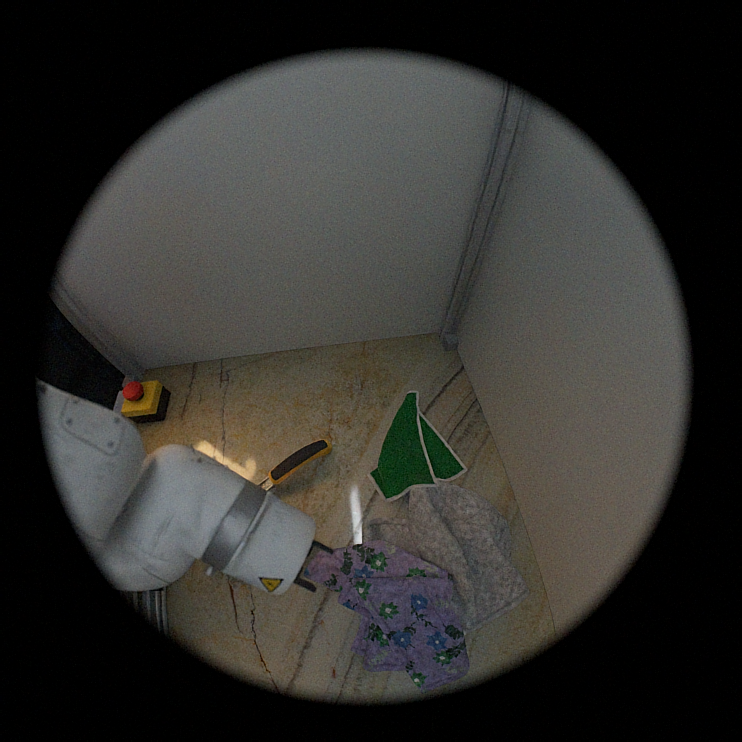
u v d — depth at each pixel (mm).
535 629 366
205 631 367
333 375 623
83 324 456
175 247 413
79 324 459
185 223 386
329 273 505
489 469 509
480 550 402
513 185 371
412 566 388
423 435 544
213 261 447
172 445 233
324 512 472
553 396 362
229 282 486
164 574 195
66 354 1735
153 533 193
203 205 371
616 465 269
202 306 518
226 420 565
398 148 351
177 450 226
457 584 381
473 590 365
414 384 610
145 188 331
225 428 555
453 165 378
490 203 403
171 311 513
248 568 217
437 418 566
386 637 353
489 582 389
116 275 426
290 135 320
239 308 537
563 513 357
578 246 284
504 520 432
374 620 363
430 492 451
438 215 442
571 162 262
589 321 288
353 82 280
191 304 509
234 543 207
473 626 348
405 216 436
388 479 477
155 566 190
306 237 442
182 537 201
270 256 459
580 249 282
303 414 572
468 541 410
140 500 196
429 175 387
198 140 301
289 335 621
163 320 527
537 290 366
